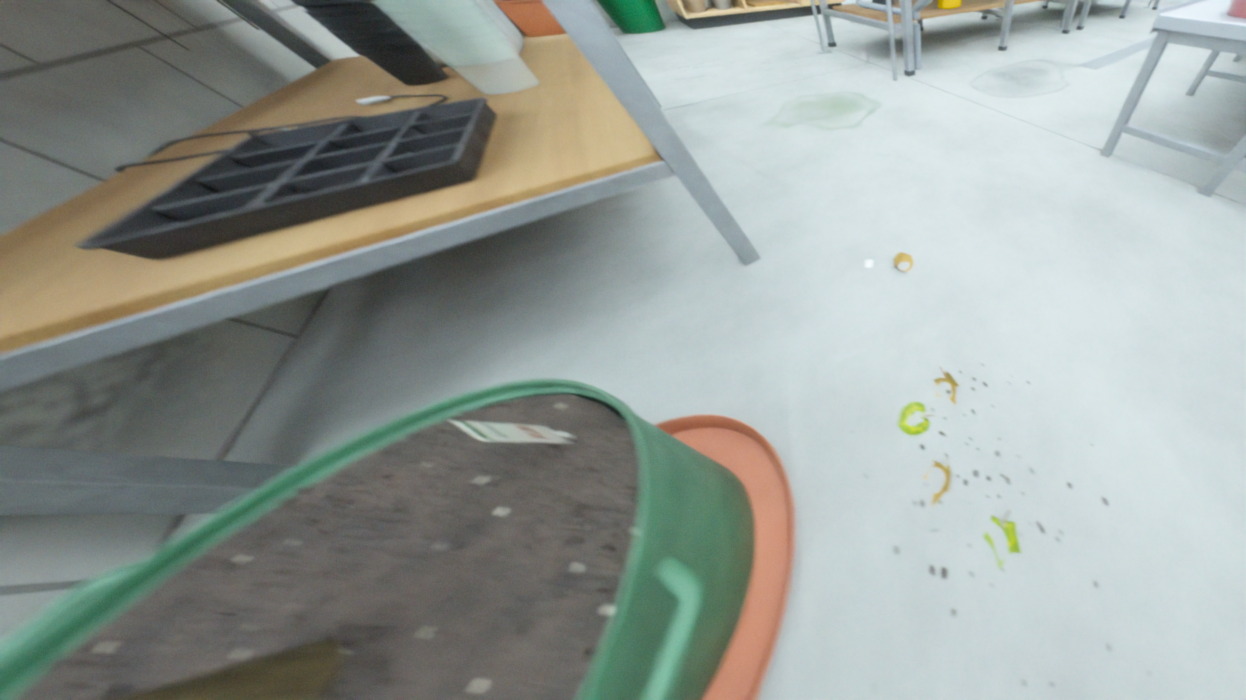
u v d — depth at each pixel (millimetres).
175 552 189
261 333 520
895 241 735
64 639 168
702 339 553
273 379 508
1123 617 325
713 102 1378
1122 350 538
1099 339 553
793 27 2615
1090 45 2160
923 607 330
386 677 157
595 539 197
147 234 291
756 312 593
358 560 188
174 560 189
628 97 408
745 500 373
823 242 732
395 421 237
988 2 2057
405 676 158
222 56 706
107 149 492
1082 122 1227
